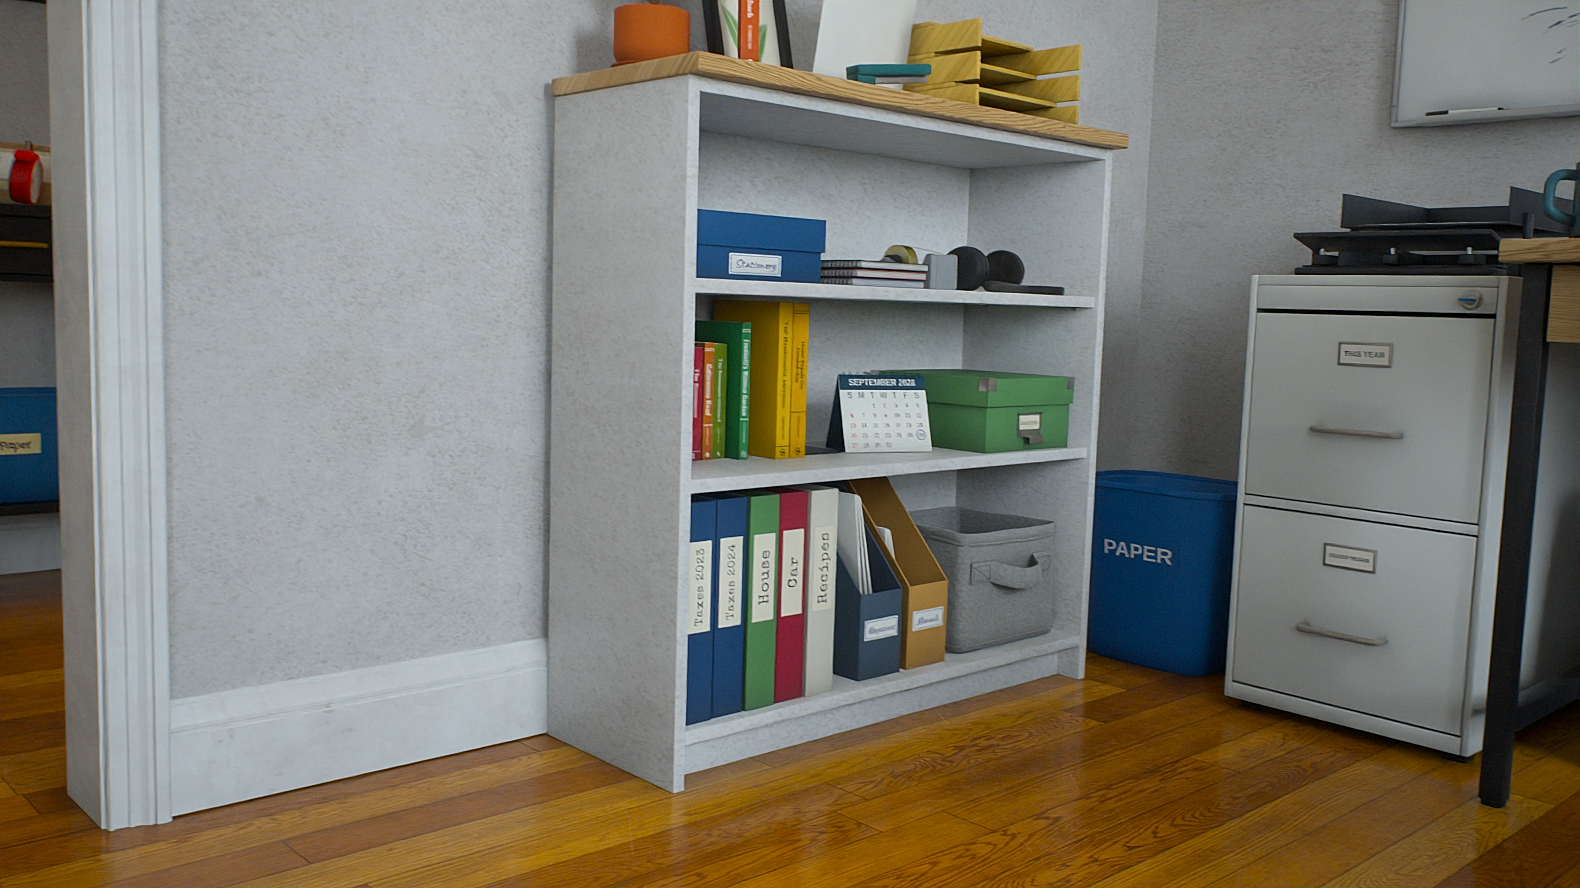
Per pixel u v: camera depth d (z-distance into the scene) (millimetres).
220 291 1580
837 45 1976
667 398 1684
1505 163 2340
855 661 1977
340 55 1650
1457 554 1891
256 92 1586
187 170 1542
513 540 1885
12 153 2711
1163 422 2865
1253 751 1955
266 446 1635
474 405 1823
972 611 2154
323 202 1654
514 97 1819
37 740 1842
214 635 1614
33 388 2838
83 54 1457
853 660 1980
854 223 2248
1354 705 2012
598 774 1777
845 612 1988
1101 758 1903
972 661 2111
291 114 1617
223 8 1552
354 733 1733
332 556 1706
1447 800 1777
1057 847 1580
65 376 1568
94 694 1542
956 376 2148
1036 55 2295
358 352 1703
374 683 1751
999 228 2391
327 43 1638
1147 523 2371
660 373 1692
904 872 1497
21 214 2577
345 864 1473
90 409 1500
